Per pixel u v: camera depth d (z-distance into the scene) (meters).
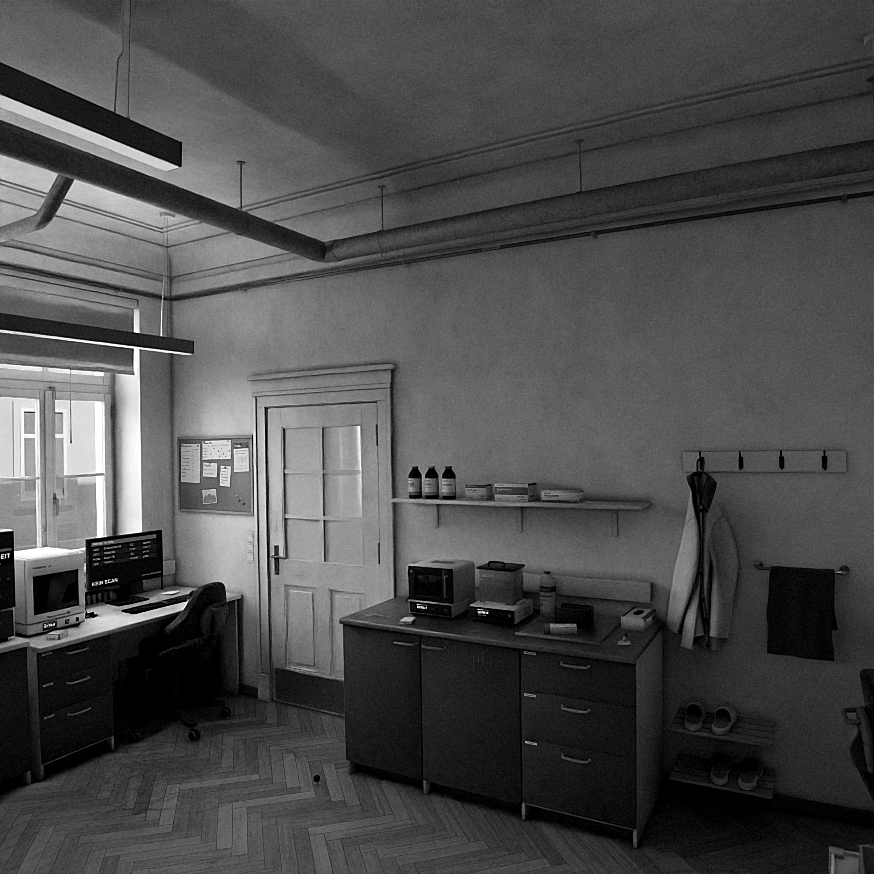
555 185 3.788
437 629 3.465
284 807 3.383
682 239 3.486
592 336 3.717
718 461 3.385
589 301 3.726
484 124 3.229
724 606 3.271
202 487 5.162
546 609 3.682
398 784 3.609
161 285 5.202
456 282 4.124
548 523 3.838
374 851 2.999
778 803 3.235
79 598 4.101
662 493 3.535
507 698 3.260
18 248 4.288
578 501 3.581
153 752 4.007
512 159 3.645
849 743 2.227
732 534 3.288
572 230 3.772
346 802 3.428
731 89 2.891
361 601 4.476
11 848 2.993
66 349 4.610
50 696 3.690
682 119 3.189
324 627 4.608
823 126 3.123
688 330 3.473
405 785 3.597
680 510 3.491
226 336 5.059
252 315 4.932
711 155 3.386
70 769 3.778
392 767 3.578
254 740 4.177
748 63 2.692
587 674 3.069
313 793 3.522
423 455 4.233
